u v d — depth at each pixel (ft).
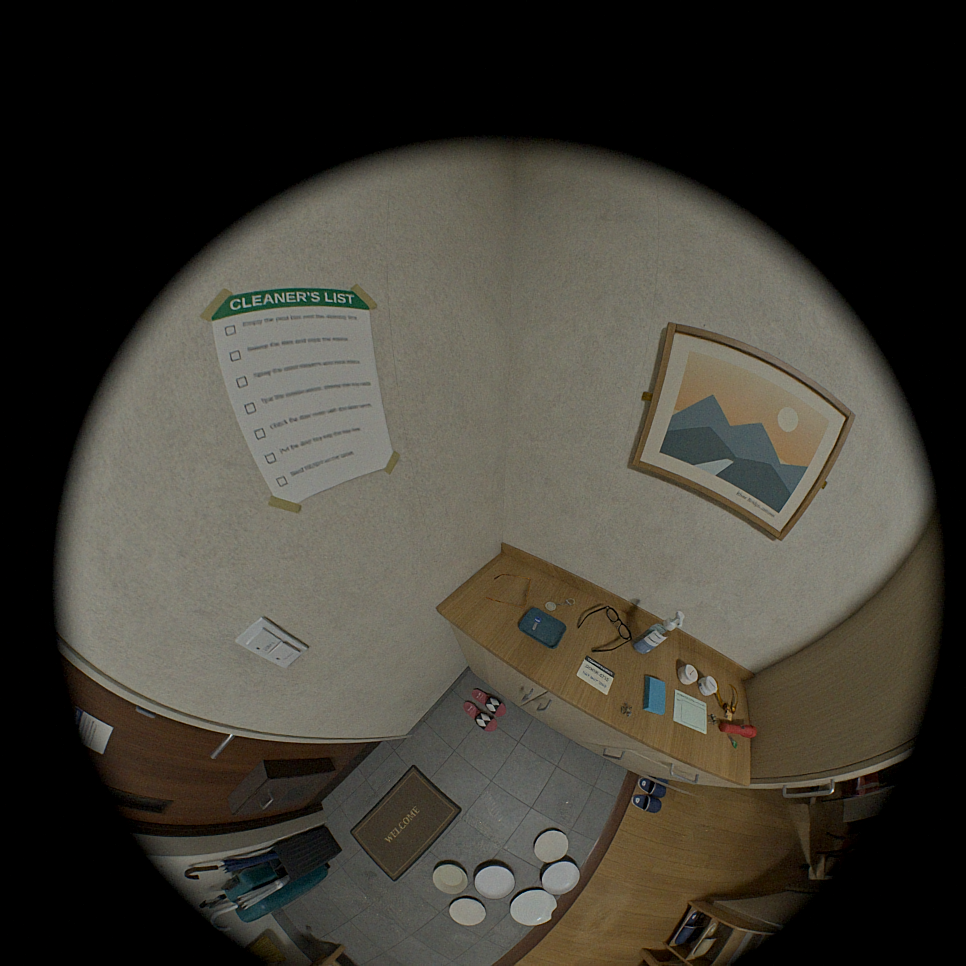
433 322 0.447
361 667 1.280
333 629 0.951
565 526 1.782
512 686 2.173
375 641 1.335
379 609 1.259
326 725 1.049
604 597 1.924
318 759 1.287
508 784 2.293
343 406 0.473
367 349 0.368
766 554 0.598
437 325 0.473
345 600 0.973
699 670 1.242
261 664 0.533
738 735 0.656
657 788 1.696
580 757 2.583
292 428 0.359
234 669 0.383
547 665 1.456
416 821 1.623
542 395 1.066
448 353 0.643
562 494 1.583
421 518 1.243
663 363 0.450
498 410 1.234
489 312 0.556
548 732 3.012
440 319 0.452
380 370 0.483
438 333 0.514
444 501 1.346
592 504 1.459
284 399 0.266
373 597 1.169
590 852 1.165
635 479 1.093
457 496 1.433
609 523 1.460
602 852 1.113
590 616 1.823
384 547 1.089
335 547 0.797
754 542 0.648
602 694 1.241
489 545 2.266
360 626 1.150
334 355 0.294
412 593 1.513
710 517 0.839
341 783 1.801
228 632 0.359
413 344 0.486
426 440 0.938
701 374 0.360
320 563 0.750
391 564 1.198
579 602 1.962
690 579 1.180
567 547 1.924
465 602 1.939
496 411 1.226
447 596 2.000
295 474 0.467
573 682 1.337
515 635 1.670
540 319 0.606
